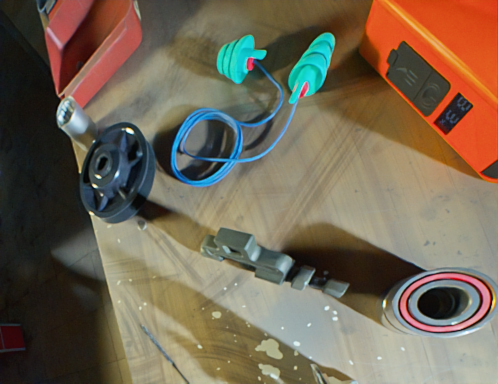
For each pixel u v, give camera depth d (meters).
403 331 0.175
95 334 1.522
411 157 0.180
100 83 0.327
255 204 0.239
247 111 0.238
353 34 0.193
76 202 1.551
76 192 1.546
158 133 0.292
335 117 0.202
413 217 0.181
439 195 0.173
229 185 0.251
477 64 0.137
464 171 0.167
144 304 0.317
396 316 0.167
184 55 0.269
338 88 0.200
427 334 0.160
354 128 0.196
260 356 0.244
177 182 0.282
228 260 0.256
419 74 0.160
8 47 1.864
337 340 0.209
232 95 0.245
